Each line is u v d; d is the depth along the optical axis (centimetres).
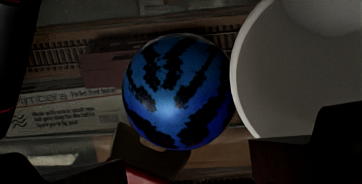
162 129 28.6
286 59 27.3
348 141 8.1
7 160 8.7
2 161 8.6
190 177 63.8
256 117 22.4
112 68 52.6
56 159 158.9
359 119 8.3
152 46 29.5
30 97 86.3
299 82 26.5
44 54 59.8
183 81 28.0
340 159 8.5
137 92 28.7
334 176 8.9
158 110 28.2
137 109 28.9
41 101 86.3
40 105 86.6
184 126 28.4
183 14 79.7
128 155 33.1
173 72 28.1
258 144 14.3
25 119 88.2
